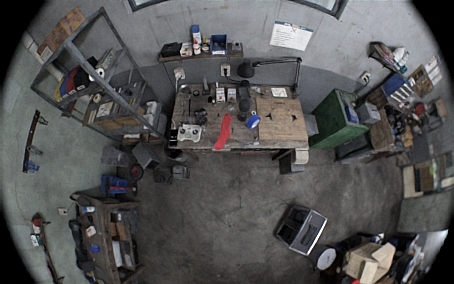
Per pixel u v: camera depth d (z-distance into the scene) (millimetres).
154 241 1547
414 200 1048
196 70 1102
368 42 506
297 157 1373
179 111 1180
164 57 790
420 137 1049
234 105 1192
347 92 1165
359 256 807
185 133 1073
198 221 1652
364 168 1808
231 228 1629
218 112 1173
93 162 1324
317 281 1298
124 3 378
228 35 772
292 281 1350
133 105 1032
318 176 1799
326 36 639
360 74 866
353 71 868
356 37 528
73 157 974
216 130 1128
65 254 472
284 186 1772
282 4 499
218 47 813
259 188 1770
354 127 1069
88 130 1226
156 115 1466
